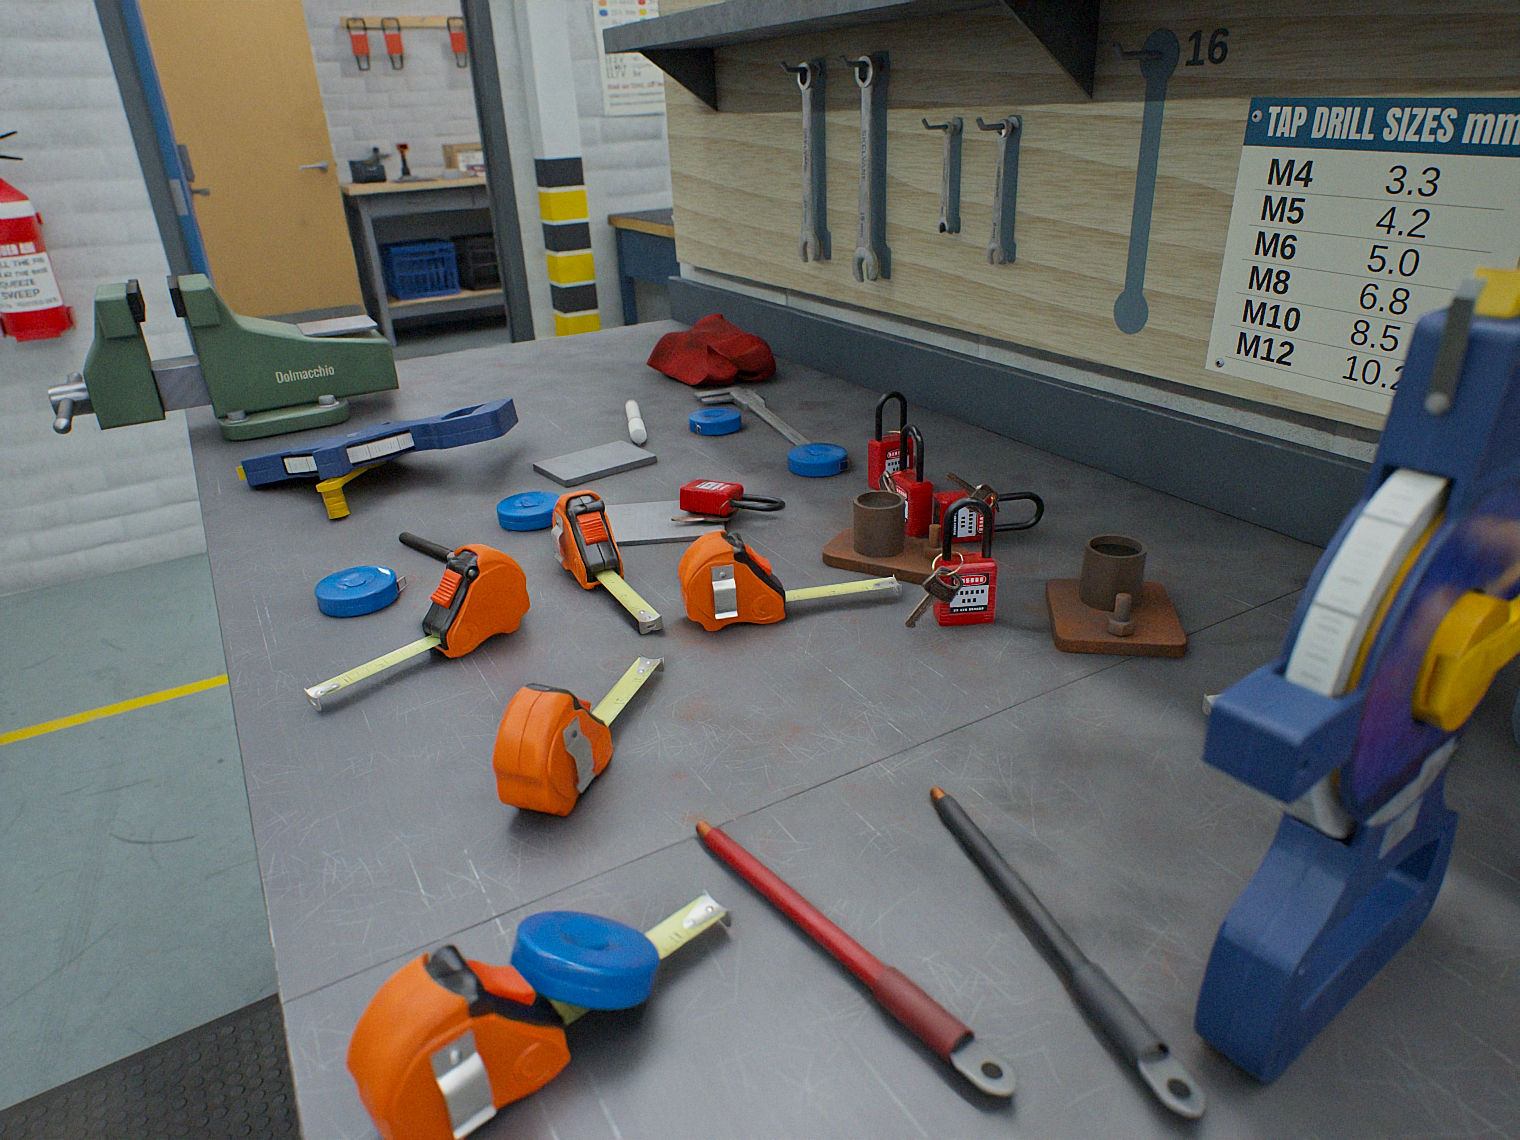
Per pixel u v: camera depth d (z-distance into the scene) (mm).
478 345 5840
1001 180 930
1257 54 708
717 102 1377
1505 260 606
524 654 671
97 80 2650
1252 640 643
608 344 1538
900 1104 360
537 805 498
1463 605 312
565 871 478
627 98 3344
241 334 1145
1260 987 342
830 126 1165
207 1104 1369
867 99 1065
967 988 405
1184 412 867
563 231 3262
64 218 2717
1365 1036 376
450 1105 334
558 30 3045
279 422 1165
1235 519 819
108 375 1098
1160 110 785
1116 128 825
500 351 1529
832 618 697
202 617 2760
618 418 1169
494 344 5844
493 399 1274
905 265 1107
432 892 469
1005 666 628
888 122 1074
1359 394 703
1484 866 453
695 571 666
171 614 2786
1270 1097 355
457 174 5764
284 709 622
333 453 914
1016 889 438
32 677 2498
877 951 424
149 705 2350
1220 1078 363
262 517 929
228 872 1810
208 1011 1527
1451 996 390
